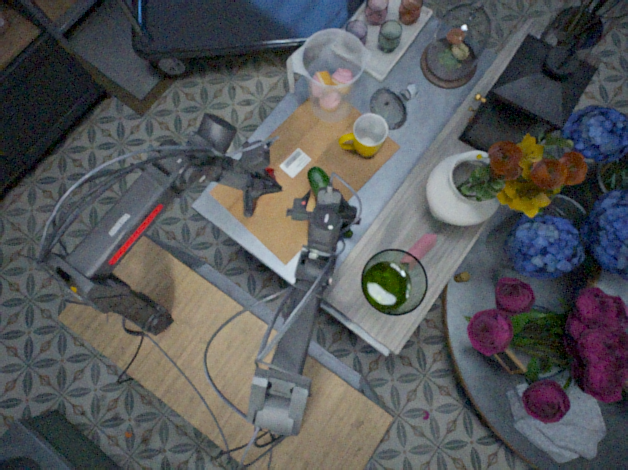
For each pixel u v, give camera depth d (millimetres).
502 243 1303
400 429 1596
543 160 530
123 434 1602
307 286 691
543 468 1292
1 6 1479
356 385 1492
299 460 926
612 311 934
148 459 1581
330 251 735
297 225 1013
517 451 1307
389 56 1111
